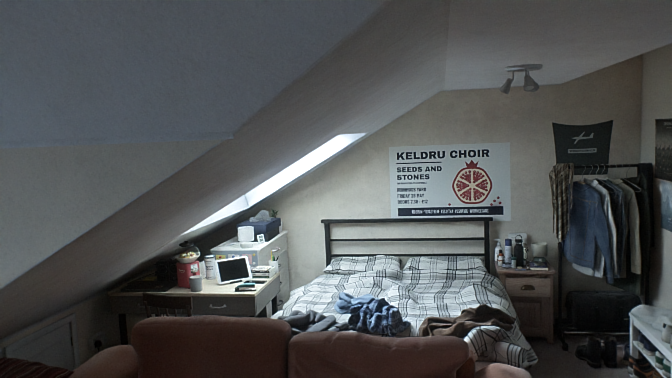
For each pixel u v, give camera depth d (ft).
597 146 15.044
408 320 10.957
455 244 16.004
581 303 14.241
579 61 9.765
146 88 4.642
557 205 14.361
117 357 8.954
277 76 4.411
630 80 14.731
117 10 4.067
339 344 7.934
